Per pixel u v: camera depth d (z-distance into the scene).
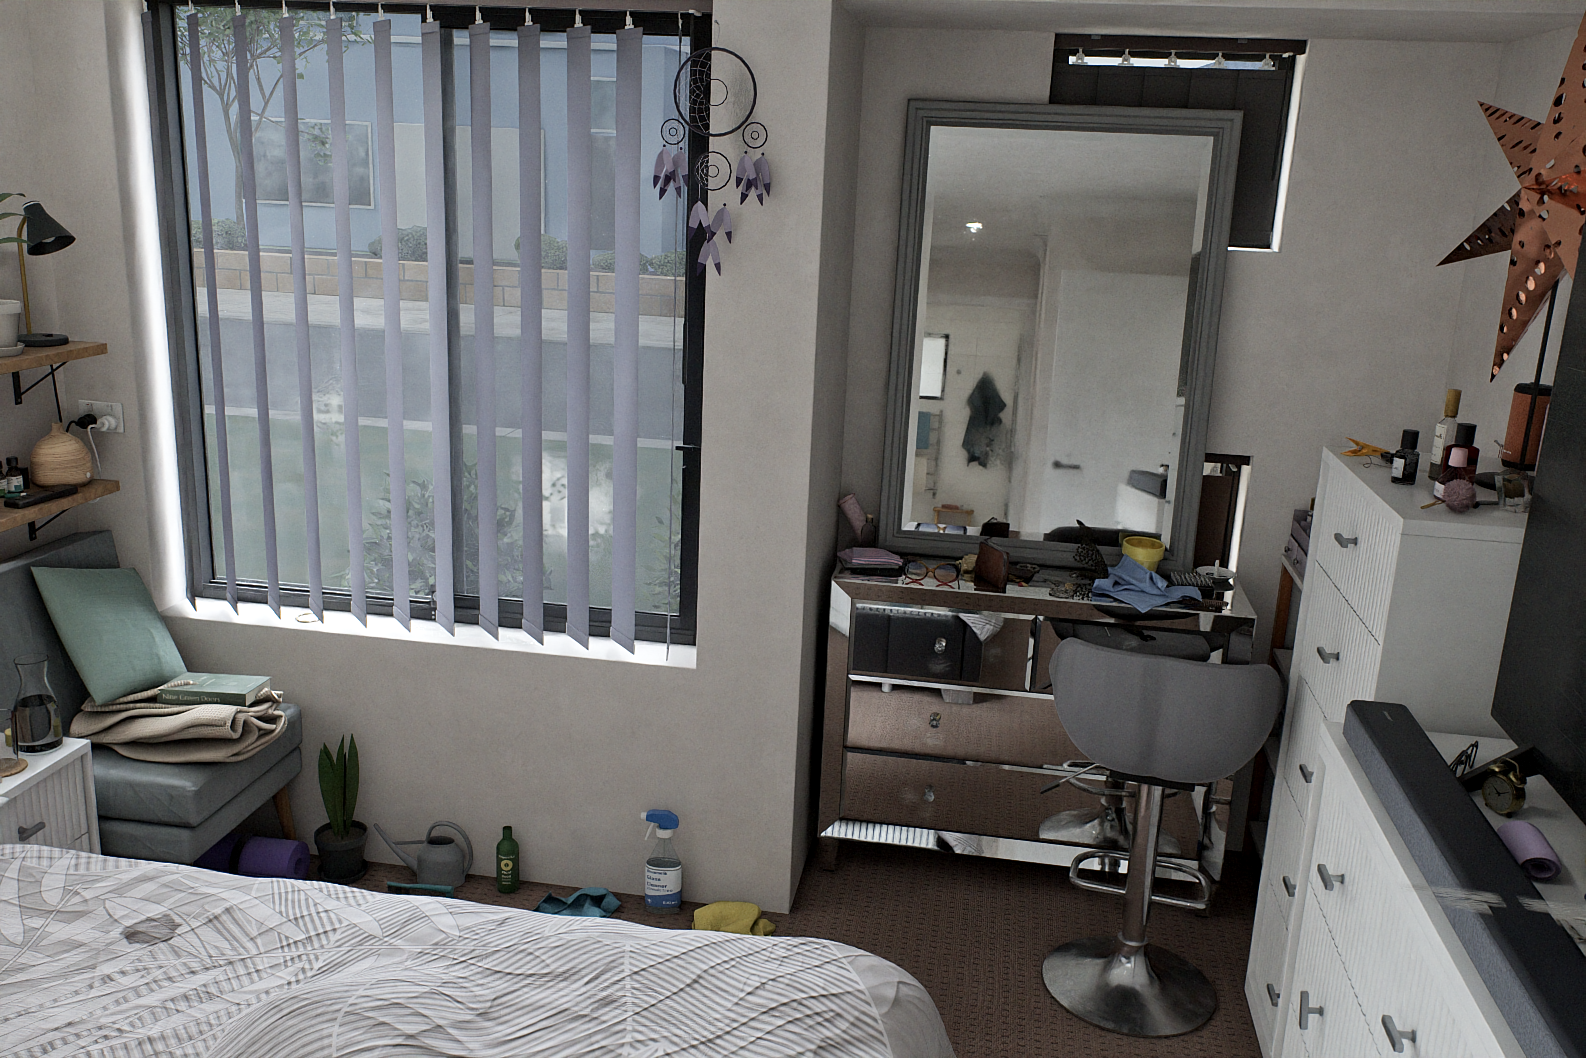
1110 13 2.923
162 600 3.506
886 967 2.150
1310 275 3.406
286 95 3.165
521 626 3.484
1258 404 3.504
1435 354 3.405
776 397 3.072
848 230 3.436
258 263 3.219
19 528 3.244
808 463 3.098
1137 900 3.070
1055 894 3.542
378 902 2.245
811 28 2.862
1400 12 2.709
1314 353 3.451
